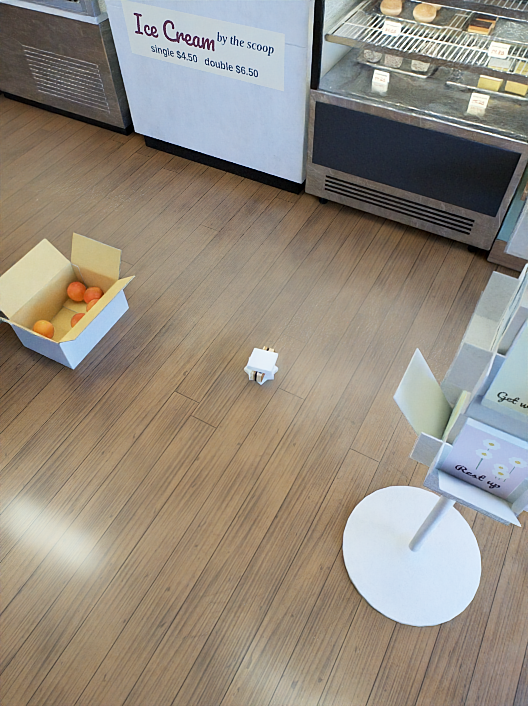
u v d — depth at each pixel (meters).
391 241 2.332
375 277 2.198
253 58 2.106
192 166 2.711
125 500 1.630
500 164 1.888
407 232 2.367
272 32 1.988
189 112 2.474
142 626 1.414
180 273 2.234
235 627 1.408
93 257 2.004
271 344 1.992
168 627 1.411
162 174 2.673
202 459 1.709
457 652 1.362
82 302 2.121
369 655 1.362
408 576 1.450
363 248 2.308
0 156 2.804
